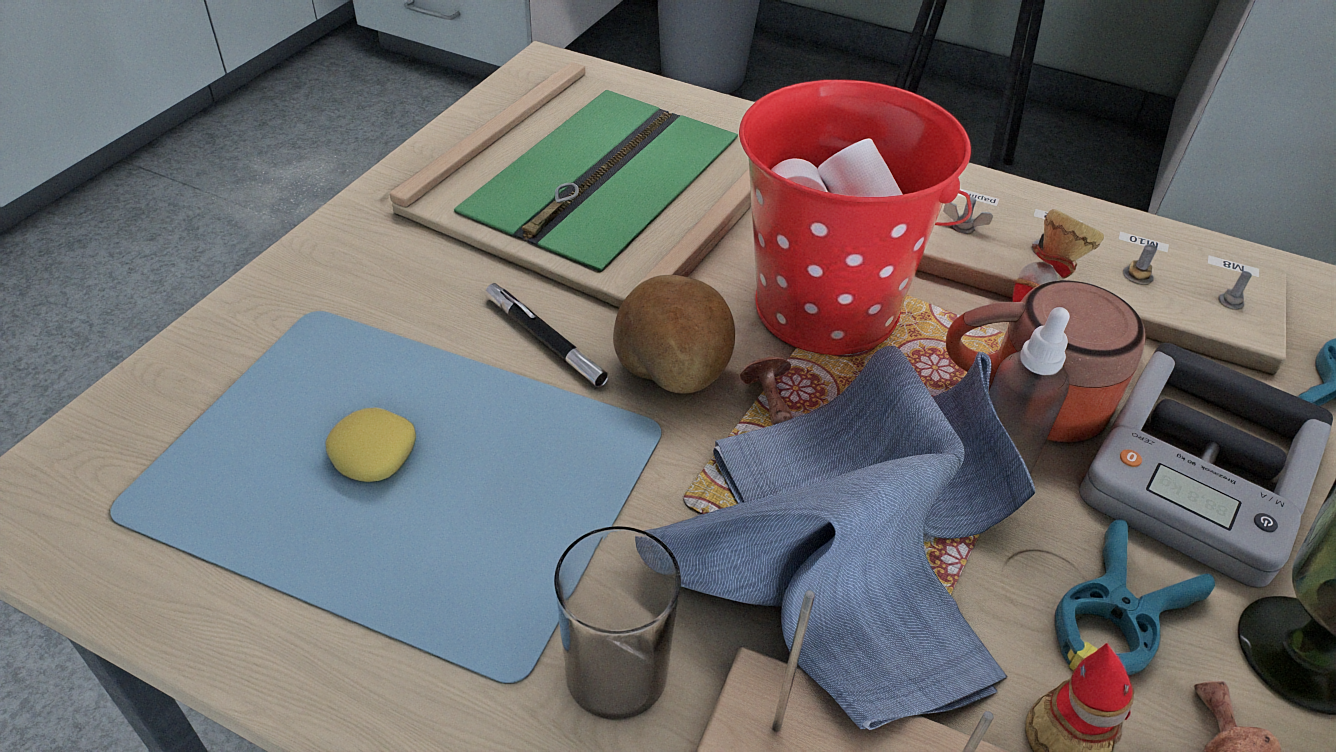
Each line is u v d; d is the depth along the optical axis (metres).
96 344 1.793
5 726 1.295
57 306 1.859
